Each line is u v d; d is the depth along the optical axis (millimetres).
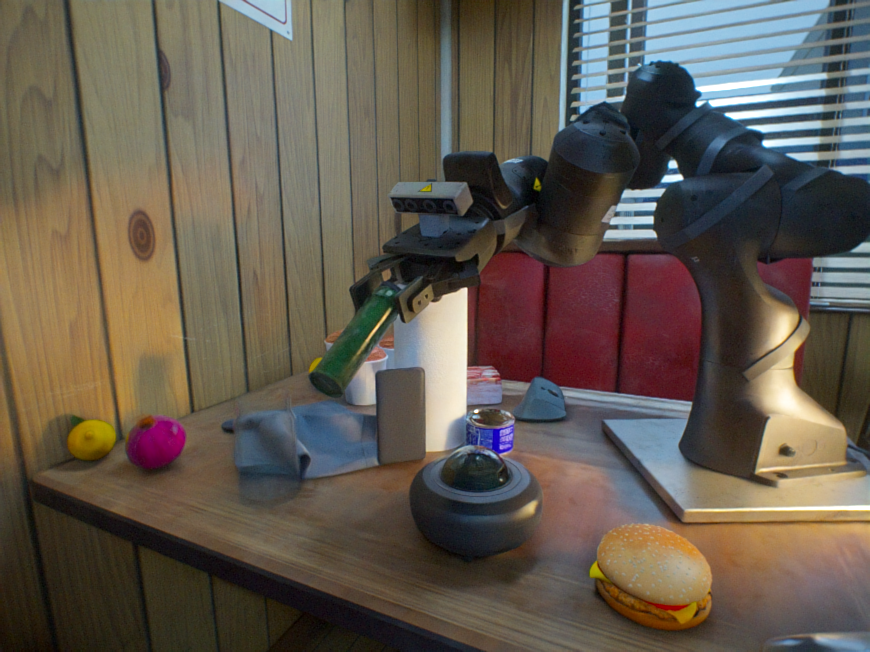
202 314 941
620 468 692
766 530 541
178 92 862
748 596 441
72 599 756
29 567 699
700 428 667
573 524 558
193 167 900
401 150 1588
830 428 624
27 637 701
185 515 582
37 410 697
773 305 596
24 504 689
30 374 686
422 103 1696
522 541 486
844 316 1435
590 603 436
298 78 1134
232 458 734
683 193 607
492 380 954
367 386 952
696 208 597
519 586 459
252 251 1045
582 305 1467
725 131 714
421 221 527
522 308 1547
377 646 1295
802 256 613
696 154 726
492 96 1773
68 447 697
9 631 680
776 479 598
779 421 610
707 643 391
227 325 998
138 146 804
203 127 913
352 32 1307
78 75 714
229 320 1001
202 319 942
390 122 1515
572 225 580
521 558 499
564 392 1033
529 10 1671
